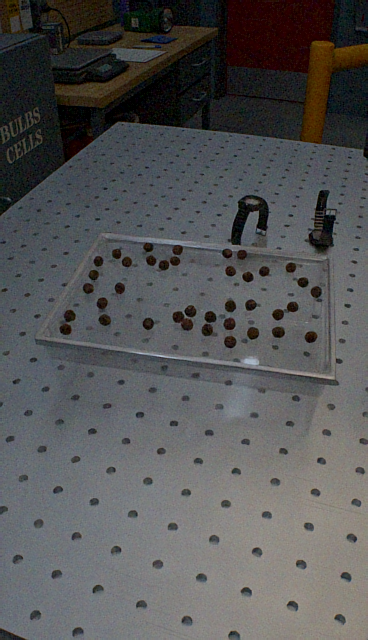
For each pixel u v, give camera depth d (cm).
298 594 55.4
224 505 65.5
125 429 73.5
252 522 62.3
